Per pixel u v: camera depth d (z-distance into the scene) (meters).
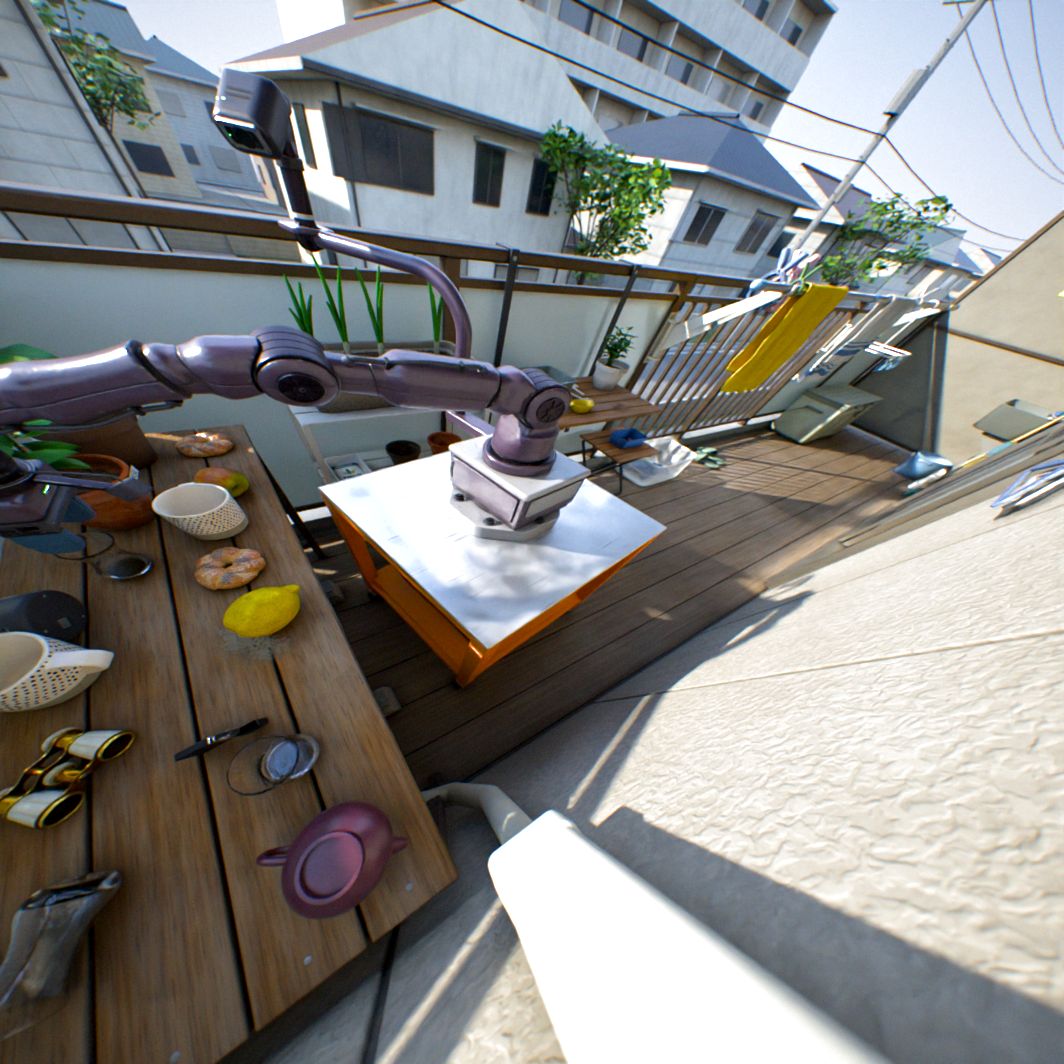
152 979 0.277
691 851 0.258
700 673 0.766
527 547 0.683
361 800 0.373
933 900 0.153
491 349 1.117
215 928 0.299
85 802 0.340
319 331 0.848
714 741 0.412
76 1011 0.262
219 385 0.306
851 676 0.391
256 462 0.717
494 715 1.071
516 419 0.525
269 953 0.294
